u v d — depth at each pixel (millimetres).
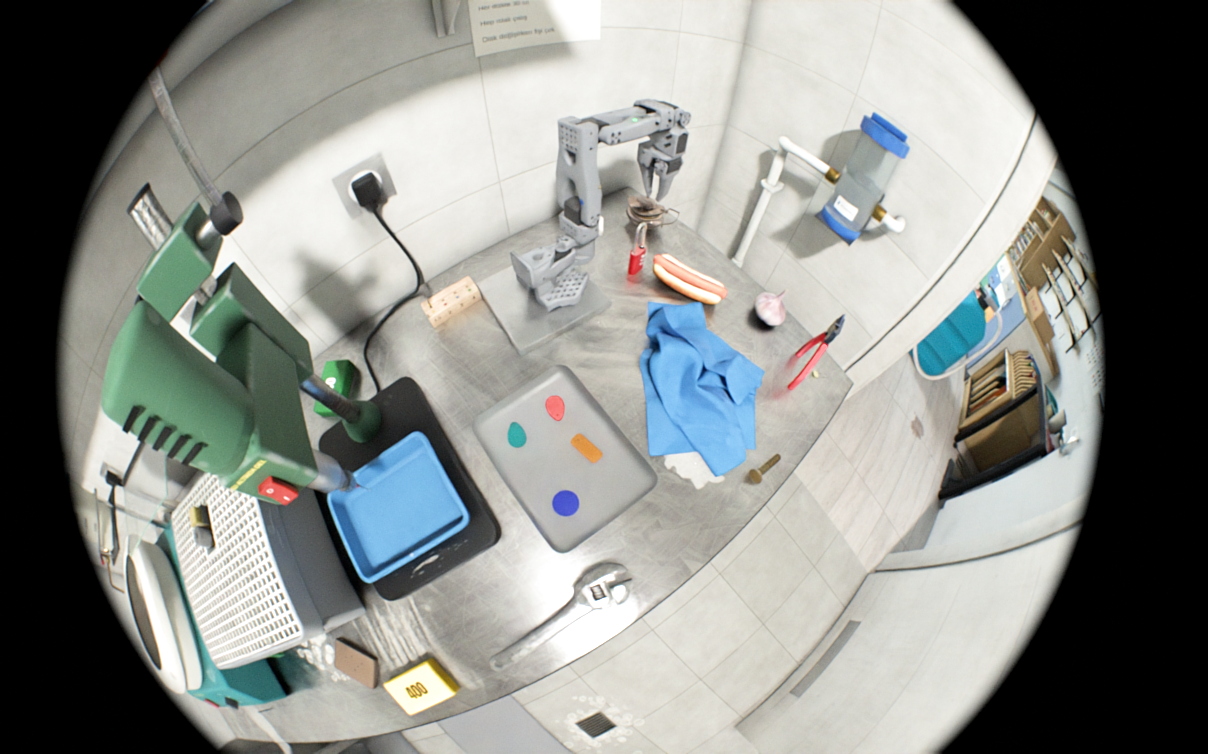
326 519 356
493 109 377
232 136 152
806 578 999
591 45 352
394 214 416
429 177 407
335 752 275
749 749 599
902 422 1291
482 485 392
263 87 139
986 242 242
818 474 1209
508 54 310
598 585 326
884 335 615
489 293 509
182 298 108
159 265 77
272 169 230
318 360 477
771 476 390
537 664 287
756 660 852
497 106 376
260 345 176
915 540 971
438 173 412
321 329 459
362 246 416
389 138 319
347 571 324
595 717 777
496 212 539
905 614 539
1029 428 571
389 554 318
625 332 493
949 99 147
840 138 442
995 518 483
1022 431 635
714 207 899
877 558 978
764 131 594
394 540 327
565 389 451
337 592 267
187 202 150
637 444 416
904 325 537
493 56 302
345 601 268
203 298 134
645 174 479
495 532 343
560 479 396
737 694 781
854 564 989
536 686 851
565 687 851
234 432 115
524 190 537
